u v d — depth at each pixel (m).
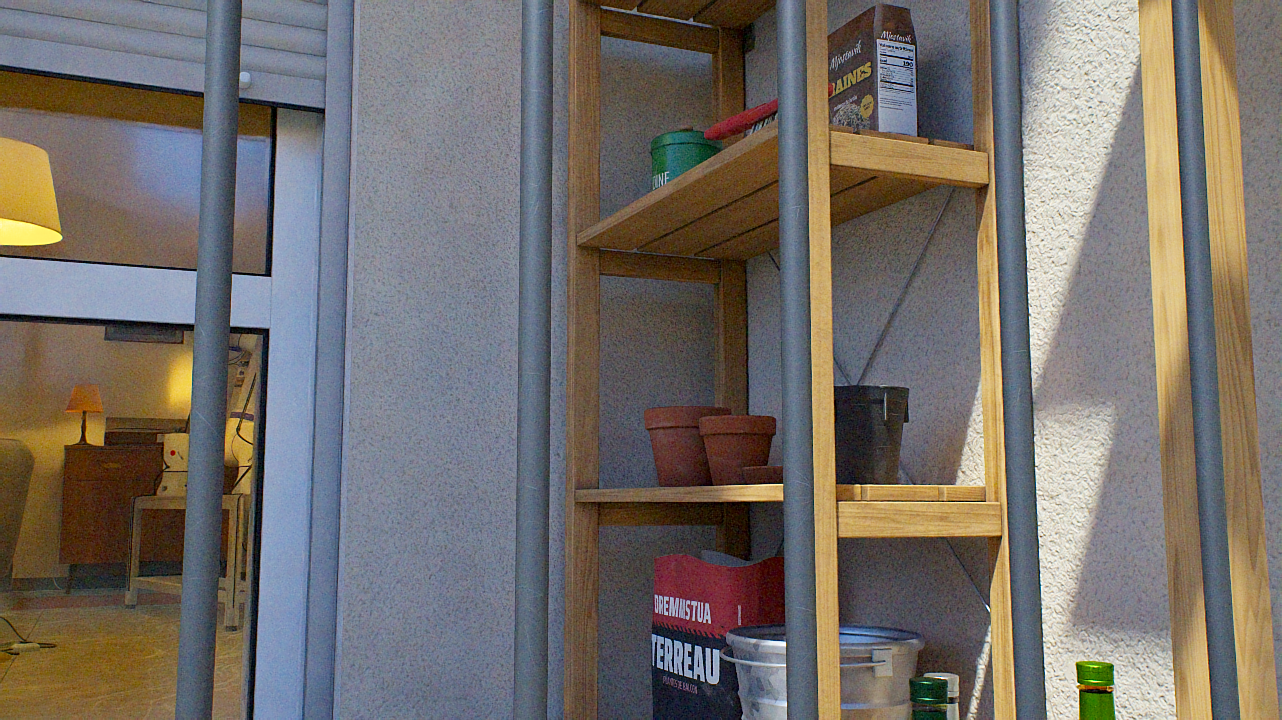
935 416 1.486
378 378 1.781
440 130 1.863
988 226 1.340
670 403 1.968
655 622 1.718
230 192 0.391
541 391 0.425
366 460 1.761
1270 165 1.073
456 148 1.870
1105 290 1.242
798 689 0.454
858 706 1.300
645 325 1.966
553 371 1.893
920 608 1.496
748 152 1.343
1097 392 1.245
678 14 1.927
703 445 1.723
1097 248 1.255
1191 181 0.568
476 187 1.876
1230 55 0.837
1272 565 1.052
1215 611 0.544
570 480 1.795
